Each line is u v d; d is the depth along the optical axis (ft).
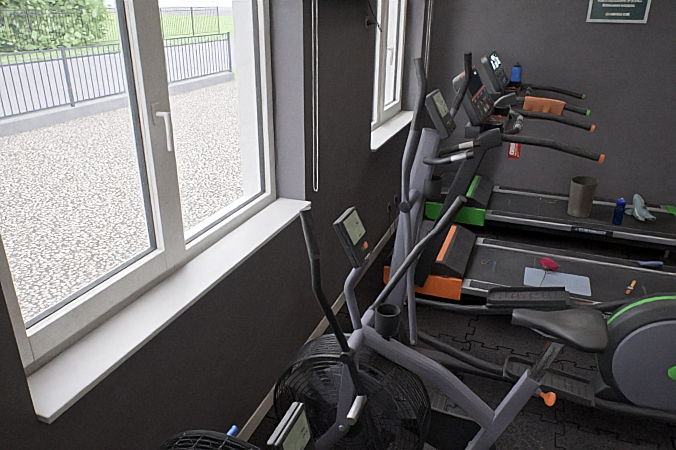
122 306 5.739
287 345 8.941
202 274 6.359
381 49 13.250
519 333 10.560
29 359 4.625
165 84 5.854
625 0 14.006
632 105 14.847
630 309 7.780
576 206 14.326
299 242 8.759
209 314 6.438
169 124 5.616
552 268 11.466
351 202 11.080
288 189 8.749
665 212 14.856
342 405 6.405
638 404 7.969
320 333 10.384
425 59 15.768
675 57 14.085
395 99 15.424
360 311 11.255
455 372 9.436
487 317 11.084
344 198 10.610
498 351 10.012
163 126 5.828
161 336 5.597
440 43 16.068
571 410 8.584
